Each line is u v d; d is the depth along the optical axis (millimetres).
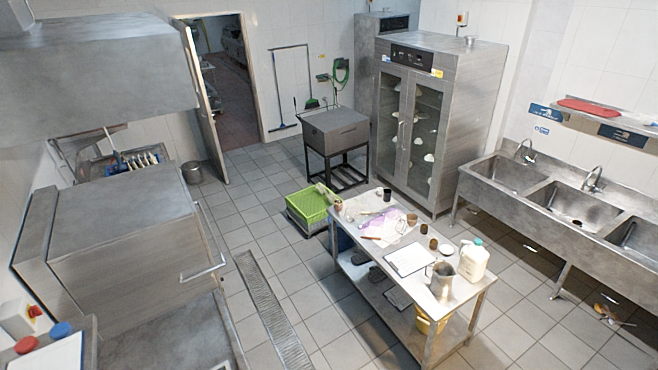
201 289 2031
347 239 3299
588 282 3085
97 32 1269
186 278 1898
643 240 2666
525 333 2680
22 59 1041
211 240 3709
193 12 4307
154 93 1280
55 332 1195
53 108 1137
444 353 2362
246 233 3791
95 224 1696
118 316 1807
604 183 2877
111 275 1680
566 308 2862
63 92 1132
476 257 2043
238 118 6738
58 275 1541
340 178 4558
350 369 2479
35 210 1746
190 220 1779
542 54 3003
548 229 2742
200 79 3862
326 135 3804
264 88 5287
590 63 2710
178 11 4215
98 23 1503
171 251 1802
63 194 1938
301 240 3668
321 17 5263
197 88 4271
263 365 2523
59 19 1686
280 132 5807
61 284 1566
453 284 2140
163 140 4821
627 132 2640
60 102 1139
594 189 2905
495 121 3516
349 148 4101
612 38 2538
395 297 2766
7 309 1271
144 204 1831
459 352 2565
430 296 2068
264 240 3685
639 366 2440
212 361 1712
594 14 2587
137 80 1231
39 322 1512
